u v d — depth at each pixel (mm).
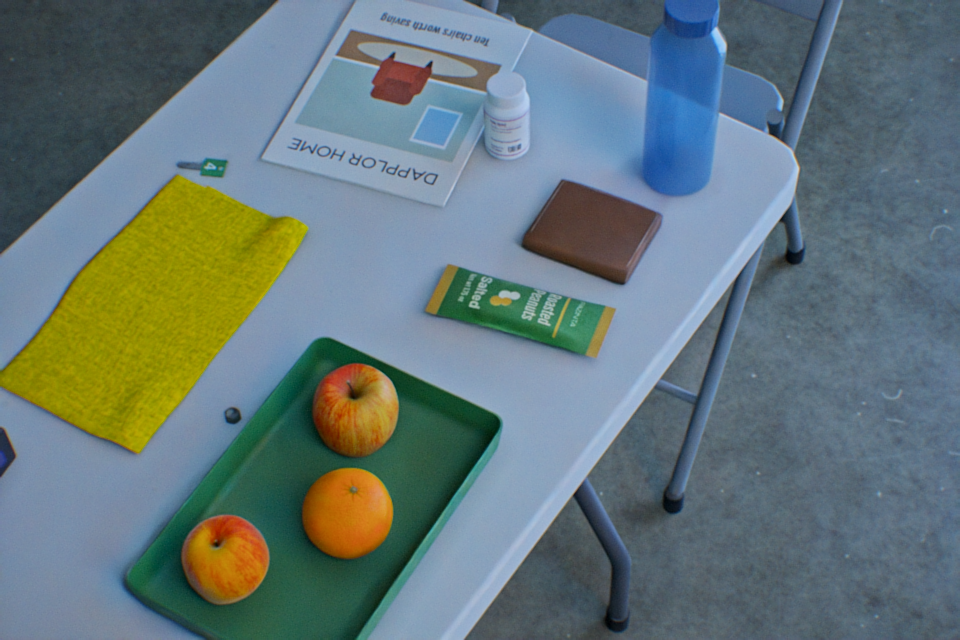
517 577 2285
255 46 1856
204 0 3005
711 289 1638
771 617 2239
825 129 2778
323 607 1432
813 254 2617
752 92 2217
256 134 1775
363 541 1419
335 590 1441
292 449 1530
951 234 2635
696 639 2222
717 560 2293
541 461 1519
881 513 2332
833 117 2794
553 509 1510
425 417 1548
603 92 1801
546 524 1512
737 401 2452
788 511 2338
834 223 2654
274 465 1520
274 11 1890
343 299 1637
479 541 1470
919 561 2285
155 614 1434
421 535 1472
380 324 1618
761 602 2253
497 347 1598
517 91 1683
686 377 2480
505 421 1546
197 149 1764
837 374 2477
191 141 1771
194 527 1480
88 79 2889
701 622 2237
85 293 1647
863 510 2336
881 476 2369
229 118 1790
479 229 1688
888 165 2726
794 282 2584
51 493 1510
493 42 1846
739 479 2371
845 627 2228
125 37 2951
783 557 2294
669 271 1649
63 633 1425
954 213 2661
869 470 2375
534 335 1588
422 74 1818
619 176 1727
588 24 2303
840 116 2795
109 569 1462
